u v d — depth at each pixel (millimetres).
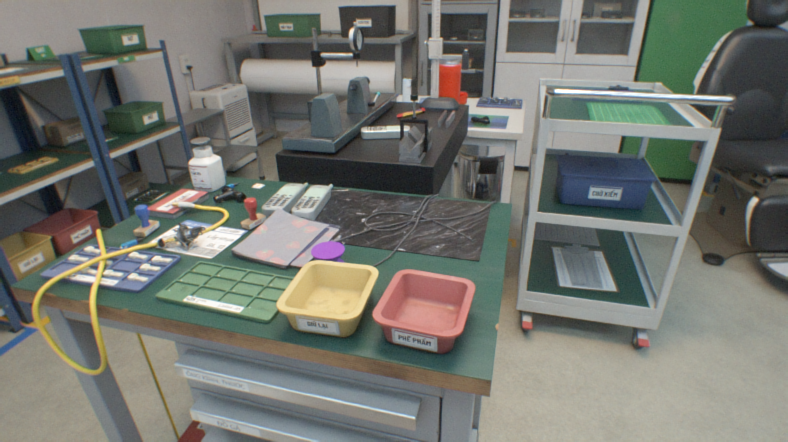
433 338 538
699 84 2284
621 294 1686
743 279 2045
